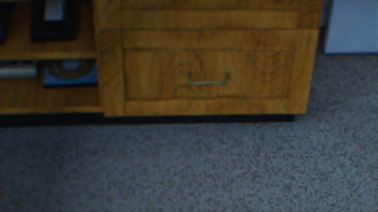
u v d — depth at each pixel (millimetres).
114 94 2034
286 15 1928
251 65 2029
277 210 2058
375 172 2177
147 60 1973
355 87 2378
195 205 2038
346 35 2402
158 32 1914
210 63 2007
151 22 1890
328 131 2253
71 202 1999
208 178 2098
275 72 2056
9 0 1811
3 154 2070
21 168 2048
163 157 2125
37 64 2136
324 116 2288
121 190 2041
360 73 2419
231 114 2207
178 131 2189
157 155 2127
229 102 2107
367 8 2341
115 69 1977
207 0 1869
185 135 2183
